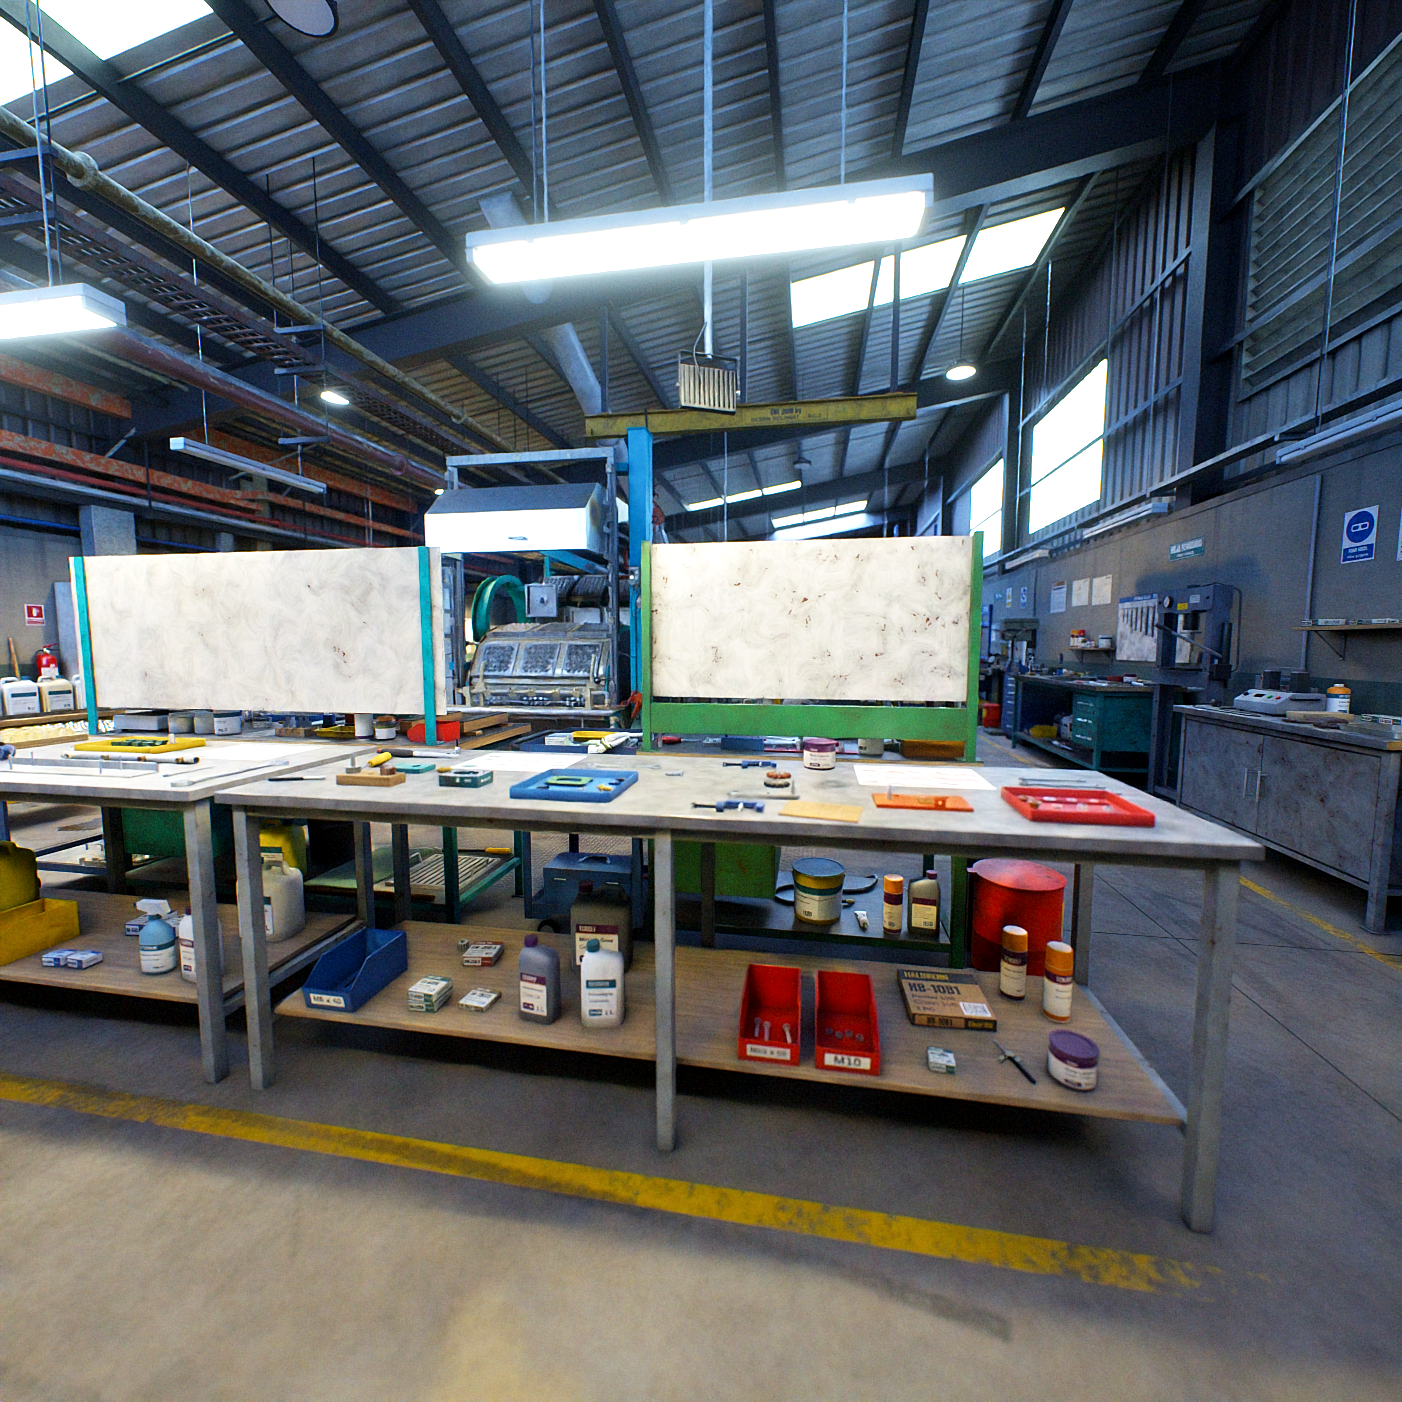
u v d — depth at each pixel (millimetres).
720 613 2104
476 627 5934
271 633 2380
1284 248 4271
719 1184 1373
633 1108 1598
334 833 2855
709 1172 1404
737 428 5617
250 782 1757
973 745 1965
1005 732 7858
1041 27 4376
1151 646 5436
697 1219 1289
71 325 1949
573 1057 1795
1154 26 4546
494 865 2806
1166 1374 1016
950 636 1978
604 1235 1254
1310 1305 1122
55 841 3755
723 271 5539
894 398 5369
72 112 3876
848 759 2037
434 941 2060
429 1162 1430
